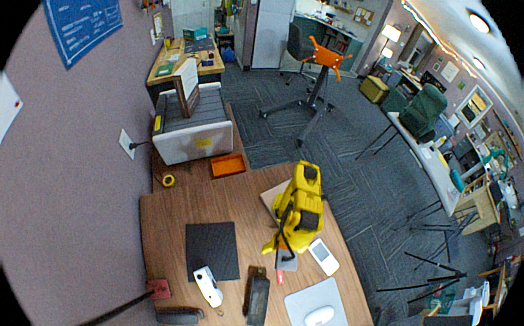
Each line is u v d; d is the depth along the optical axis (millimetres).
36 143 100
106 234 278
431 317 426
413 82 1686
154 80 704
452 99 2508
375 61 2747
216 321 348
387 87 2361
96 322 87
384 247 1234
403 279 1052
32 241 65
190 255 441
